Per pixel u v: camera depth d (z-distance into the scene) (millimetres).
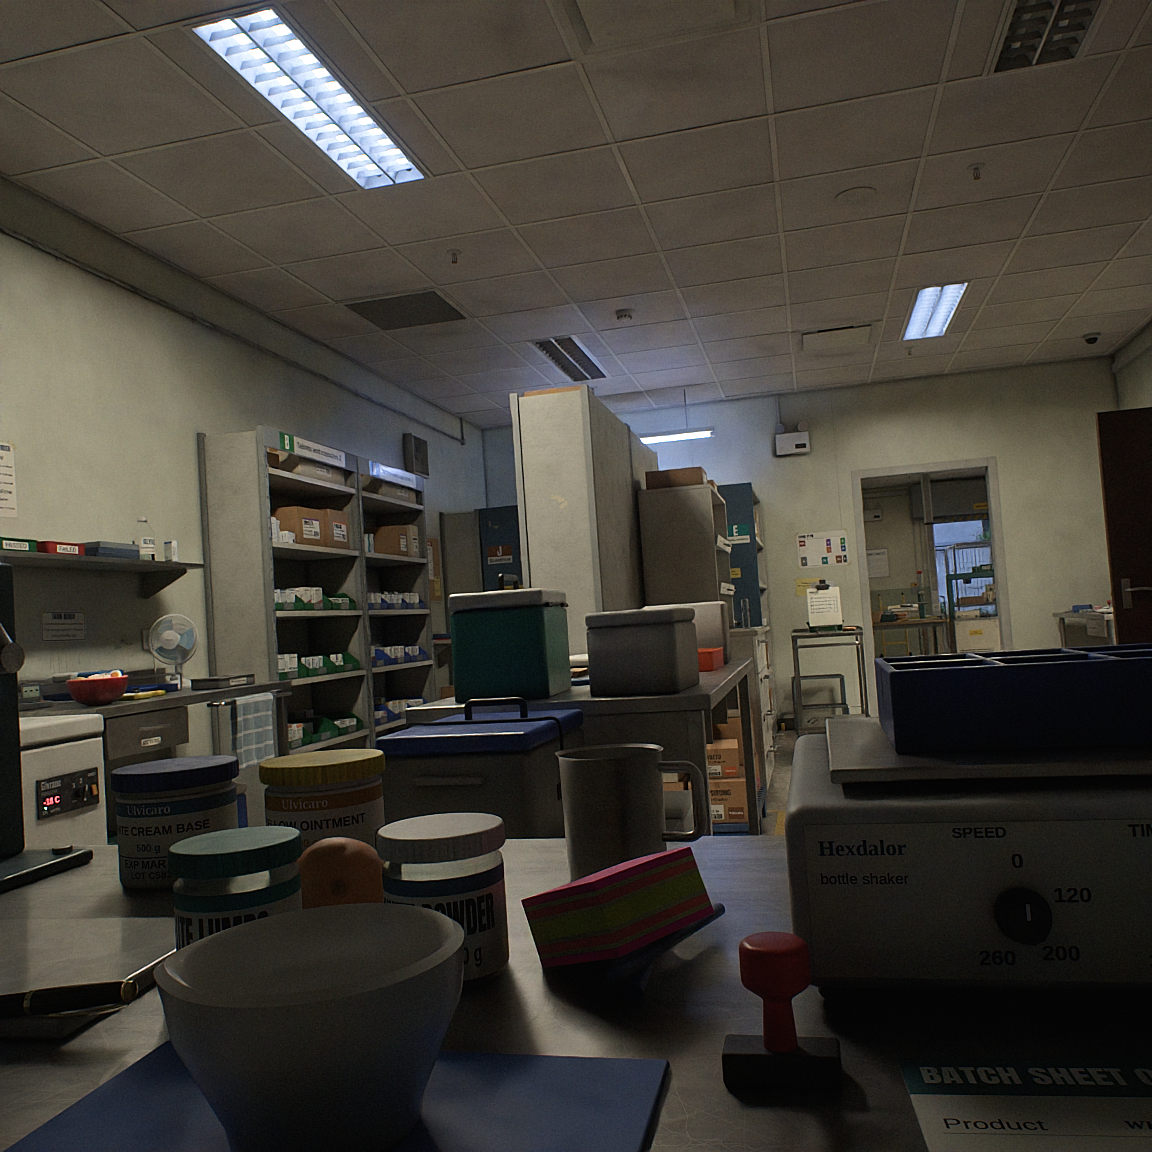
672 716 2181
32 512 3788
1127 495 5319
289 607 4933
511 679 2280
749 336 6691
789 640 8483
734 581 7390
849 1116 393
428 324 5926
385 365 6795
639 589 5302
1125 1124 370
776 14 3077
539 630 2274
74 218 4137
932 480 15699
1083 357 7968
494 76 3313
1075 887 467
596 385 7793
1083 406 7983
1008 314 6584
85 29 2922
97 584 4102
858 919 490
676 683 2184
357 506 5711
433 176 4006
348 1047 353
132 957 621
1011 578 8075
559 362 7105
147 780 838
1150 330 7079
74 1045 517
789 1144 375
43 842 2787
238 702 3793
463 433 8623
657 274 5350
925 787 530
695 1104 411
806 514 8478
